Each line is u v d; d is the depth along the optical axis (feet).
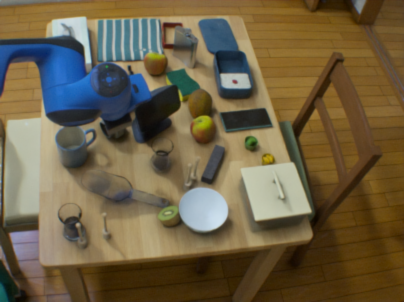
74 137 4.212
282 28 9.264
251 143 4.479
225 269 6.260
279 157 4.531
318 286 6.264
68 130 4.121
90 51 5.039
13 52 2.637
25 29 8.417
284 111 7.989
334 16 9.760
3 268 4.802
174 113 4.680
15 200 4.814
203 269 6.084
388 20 9.990
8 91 7.528
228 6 9.454
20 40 2.714
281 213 3.884
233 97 4.850
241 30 5.530
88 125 4.472
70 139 4.225
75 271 4.092
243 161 4.453
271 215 3.862
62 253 3.717
